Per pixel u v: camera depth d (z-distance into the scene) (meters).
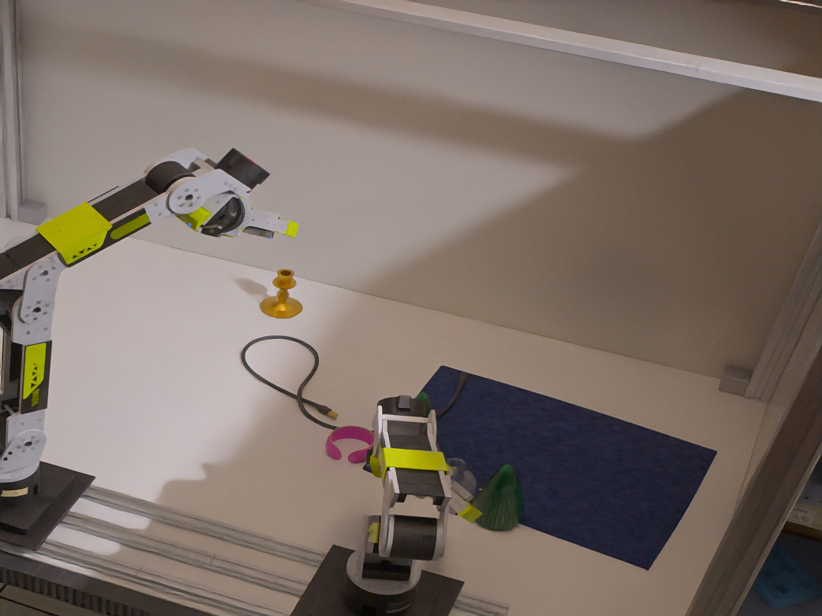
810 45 2.106
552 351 2.601
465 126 2.405
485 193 2.478
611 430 2.437
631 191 2.373
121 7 2.494
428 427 1.950
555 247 2.499
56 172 2.797
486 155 2.427
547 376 2.547
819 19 2.077
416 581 2.028
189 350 2.576
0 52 2.616
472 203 2.501
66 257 1.928
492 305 2.631
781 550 3.231
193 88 2.552
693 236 2.387
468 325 2.653
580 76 2.271
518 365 2.568
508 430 2.430
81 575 2.169
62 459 2.354
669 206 2.366
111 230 1.933
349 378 2.529
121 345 2.582
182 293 2.704
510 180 2.443
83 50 2.583
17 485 2.179
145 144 2.674
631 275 2.481
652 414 2.477
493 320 2.653
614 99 2.276
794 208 2.287
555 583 2.177
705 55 2.174
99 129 2.689
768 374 2.477
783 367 2.447
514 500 2.212
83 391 2.484
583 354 2.597
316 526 2.254
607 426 2.445
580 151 2.359
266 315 2.659
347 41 2.379
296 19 2.386
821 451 1.532
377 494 2.312
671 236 2.402
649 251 2.436
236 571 2.158
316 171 2.575
